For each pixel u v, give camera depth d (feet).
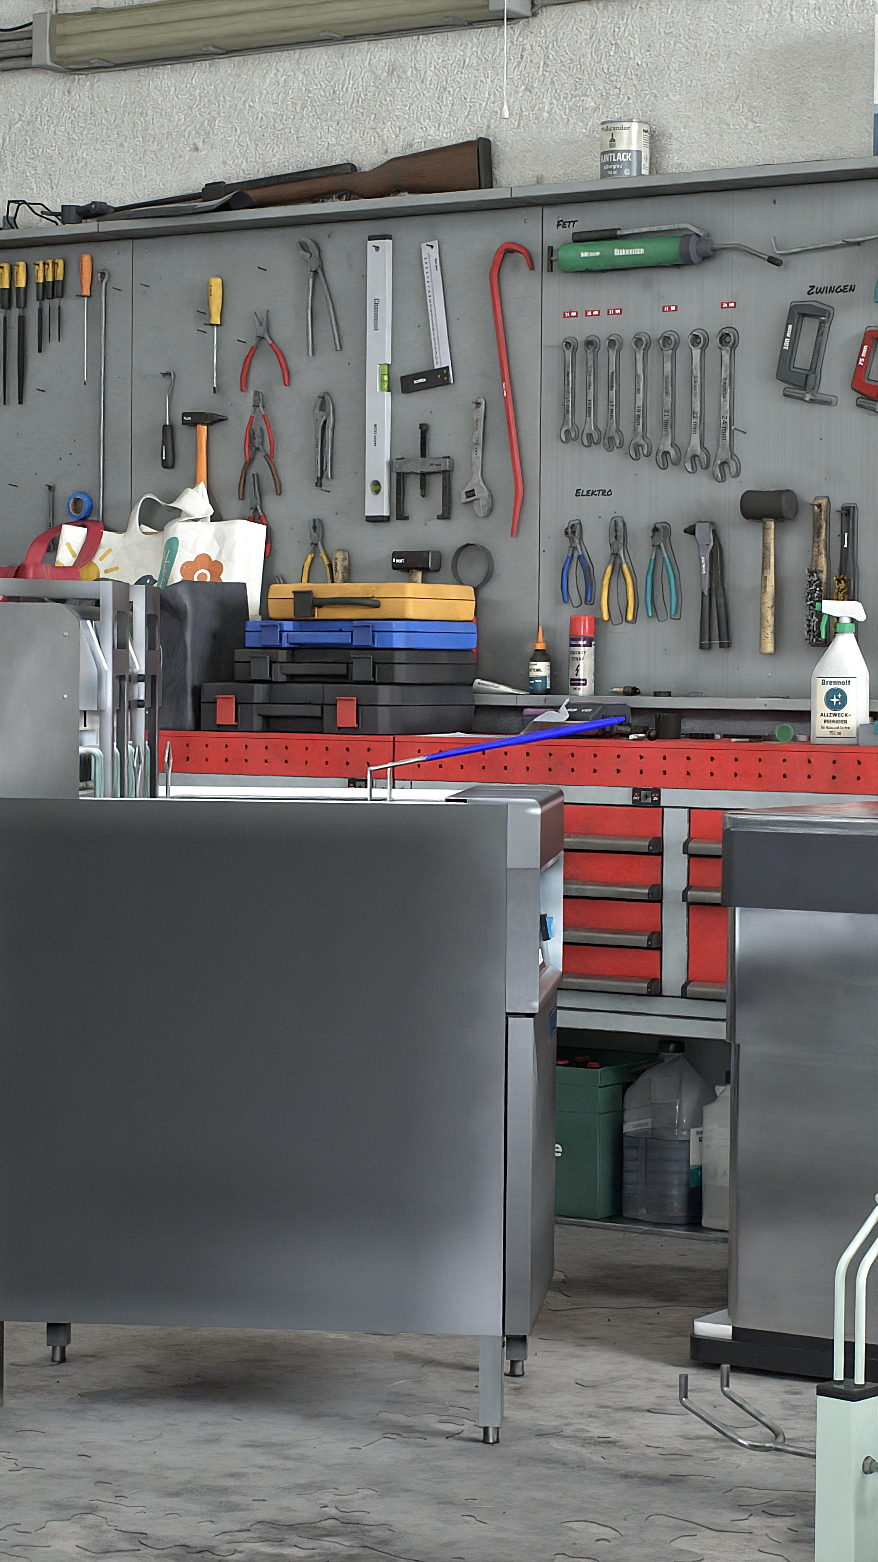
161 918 15.020
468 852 14.868
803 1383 16.328
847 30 21.266
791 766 19.939
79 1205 15.100
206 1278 15.051
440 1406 15.745
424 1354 16.939
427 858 14.888
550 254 22.278
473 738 21.190
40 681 15.042
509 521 22.635
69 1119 15.093
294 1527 13.518
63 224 24.537
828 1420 11.512
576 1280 18.991
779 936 16.379
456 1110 14.910
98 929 15.051
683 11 21.916
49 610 15.028
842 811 16.622
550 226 22.403
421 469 22.934
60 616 15.023
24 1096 15.111
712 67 21.807
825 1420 11.520
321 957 14.951
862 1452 11.481
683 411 21.870
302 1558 13.051
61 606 15.021
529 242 22.498
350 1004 14.944
